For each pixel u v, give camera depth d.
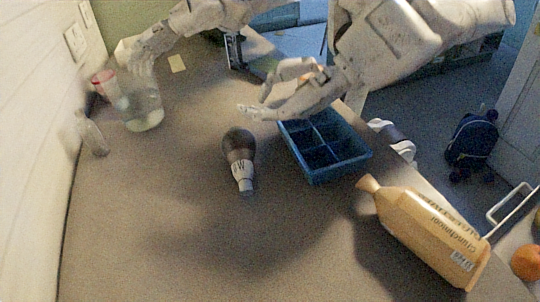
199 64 0.785
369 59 0.299
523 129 1.246
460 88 2.329
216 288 0.298
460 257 0.244
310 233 0.351
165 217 0.380
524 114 1.217
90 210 0.391
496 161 1.479
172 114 0.587
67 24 0.576
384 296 0.276
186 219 0.377
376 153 0.457
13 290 0.211
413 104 2.138
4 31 0.304
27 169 0.314
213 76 0.714
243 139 0.419
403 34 0.275
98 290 0.290
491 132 1.337
